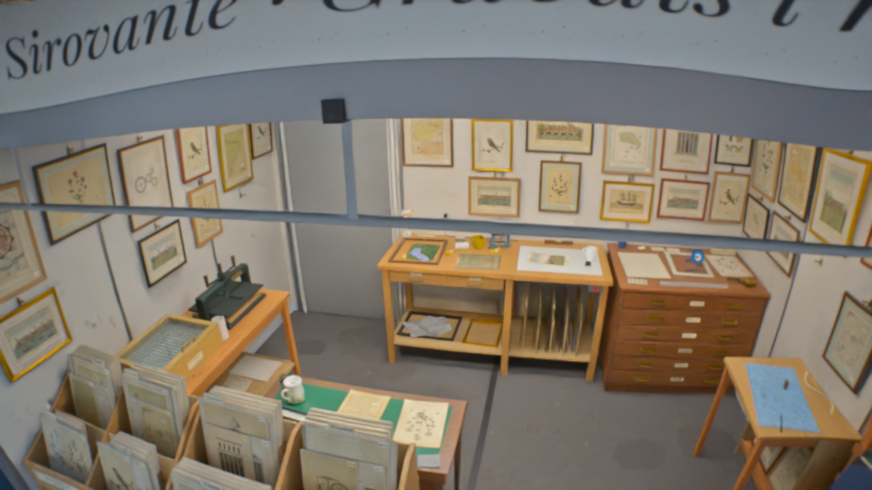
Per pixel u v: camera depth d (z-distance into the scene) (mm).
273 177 4102
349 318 4465
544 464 2733
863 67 461
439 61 597
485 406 3281
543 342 3658
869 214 1739
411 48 599
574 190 3555
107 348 2304
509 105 599
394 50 604
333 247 4250
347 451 1579
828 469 1743
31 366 1756
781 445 1764
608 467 2650
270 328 4188
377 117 644
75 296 2075
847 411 1768
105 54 703
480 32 572
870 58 456
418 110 628
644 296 2969
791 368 2161
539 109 592
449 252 3564
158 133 2650
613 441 2857
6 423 1653
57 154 1900
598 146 3417
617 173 3424
